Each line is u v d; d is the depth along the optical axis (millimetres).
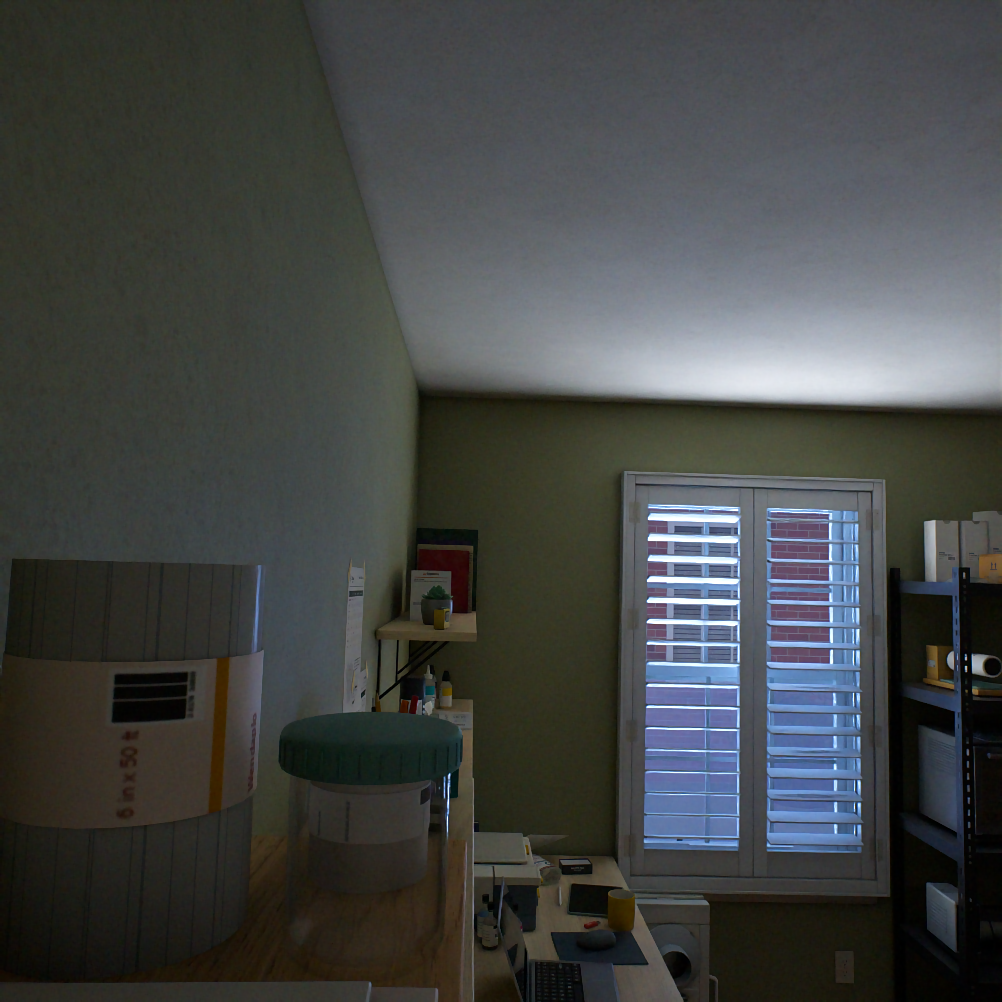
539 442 3246
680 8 991
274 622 952
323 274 1180
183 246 627
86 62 467
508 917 2093
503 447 3240
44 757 313
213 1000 275
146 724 318
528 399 3254
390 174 1429
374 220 1620
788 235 1635
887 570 3247
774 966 3105
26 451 417
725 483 3193
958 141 1271
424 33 1051
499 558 3203
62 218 446
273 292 901
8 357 399
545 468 3238
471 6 998
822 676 3299
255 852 446
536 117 1237
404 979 313
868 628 3172
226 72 717
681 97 1175
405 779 309
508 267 1850
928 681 3097
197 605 332
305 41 1019
